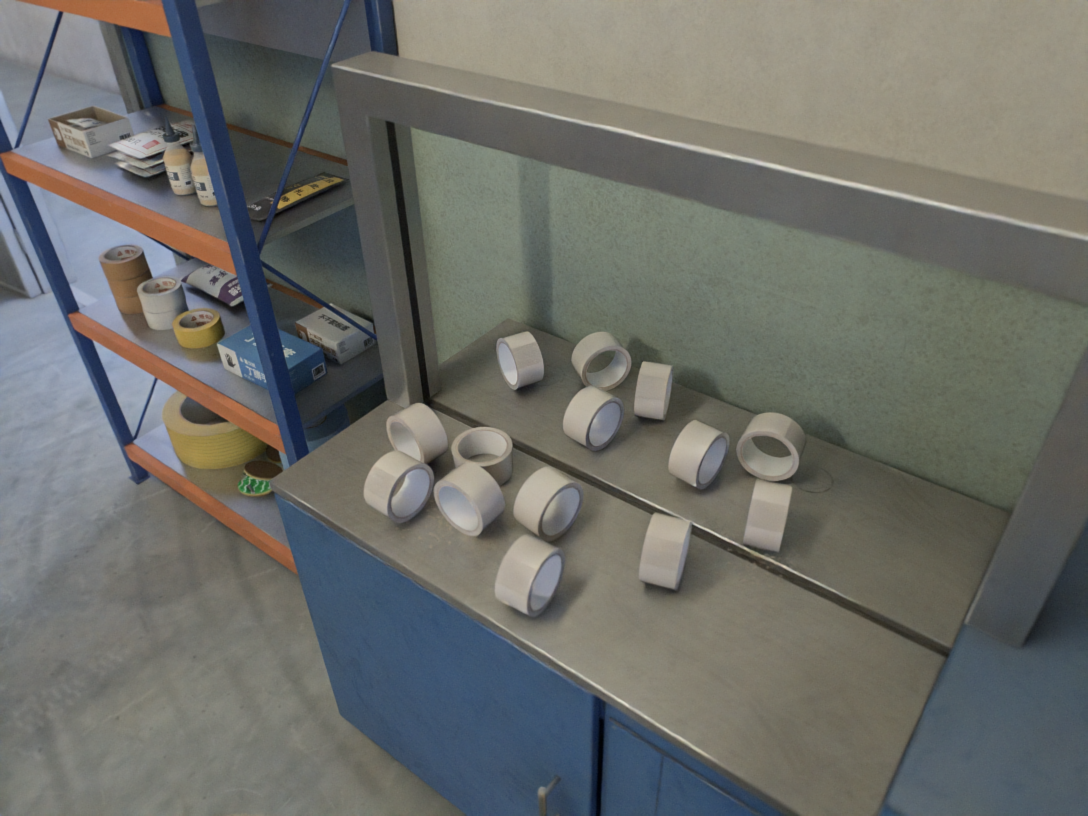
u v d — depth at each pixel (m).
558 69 1.365
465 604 1.120
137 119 2.049
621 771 1.117
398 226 1.268
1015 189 0.758
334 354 1.922
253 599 2.133
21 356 3.057
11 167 1.883
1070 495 0.802
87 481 2.506
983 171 1.053
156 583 2.184
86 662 1.995
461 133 1.052
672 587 1.094
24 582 2.198
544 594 1.116
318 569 1.381
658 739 1.026
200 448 2.276
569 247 1.545
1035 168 1.016
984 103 1.014
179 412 2.333
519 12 1.356
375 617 1.334
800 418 1.418
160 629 2.066
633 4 1.228
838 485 1.282
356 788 1.732
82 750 1.815
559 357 1.576
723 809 1.005
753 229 1.293
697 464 1.227
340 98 1.159
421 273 1.348
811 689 1.004
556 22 1.323
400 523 1.242
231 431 2.266
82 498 2.448
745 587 1.130
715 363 1.471
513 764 1.290
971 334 1.166
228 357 1.888
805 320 1.317
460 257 1.746
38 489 2.484
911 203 0.756
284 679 1.943
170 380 1.938
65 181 1.749
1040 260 0.714
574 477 1.312
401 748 1.579
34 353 3.070
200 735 1.836
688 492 1.278
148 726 1.857
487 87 1.037
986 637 0.937
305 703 1.892
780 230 1.266
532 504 1.158
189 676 1.956
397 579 1.211
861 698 0.993
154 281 2.079
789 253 1.276
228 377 1.902
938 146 1.070
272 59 1.799
